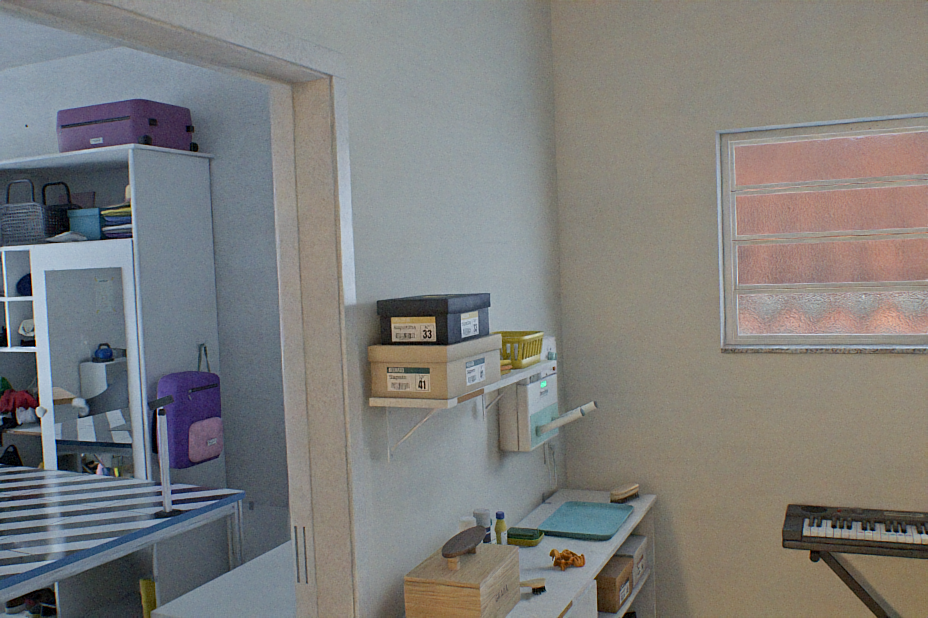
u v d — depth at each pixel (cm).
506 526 266.7
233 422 414.6
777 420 316.9
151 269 374.7
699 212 323.3
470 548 212.1
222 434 380.2
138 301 368.7
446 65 252.7
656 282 331.3
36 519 284.1
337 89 197.2
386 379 205.2
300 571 207.1
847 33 299.4
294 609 242.1
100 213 396.6
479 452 270.5
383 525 215.4
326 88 195.9
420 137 237.0
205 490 315.4
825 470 311.4
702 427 327.8
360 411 204.3
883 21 294.6
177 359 388.4
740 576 325.6
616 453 341.6
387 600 216.7
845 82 300.7
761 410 318.9
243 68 182.7
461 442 258.3
